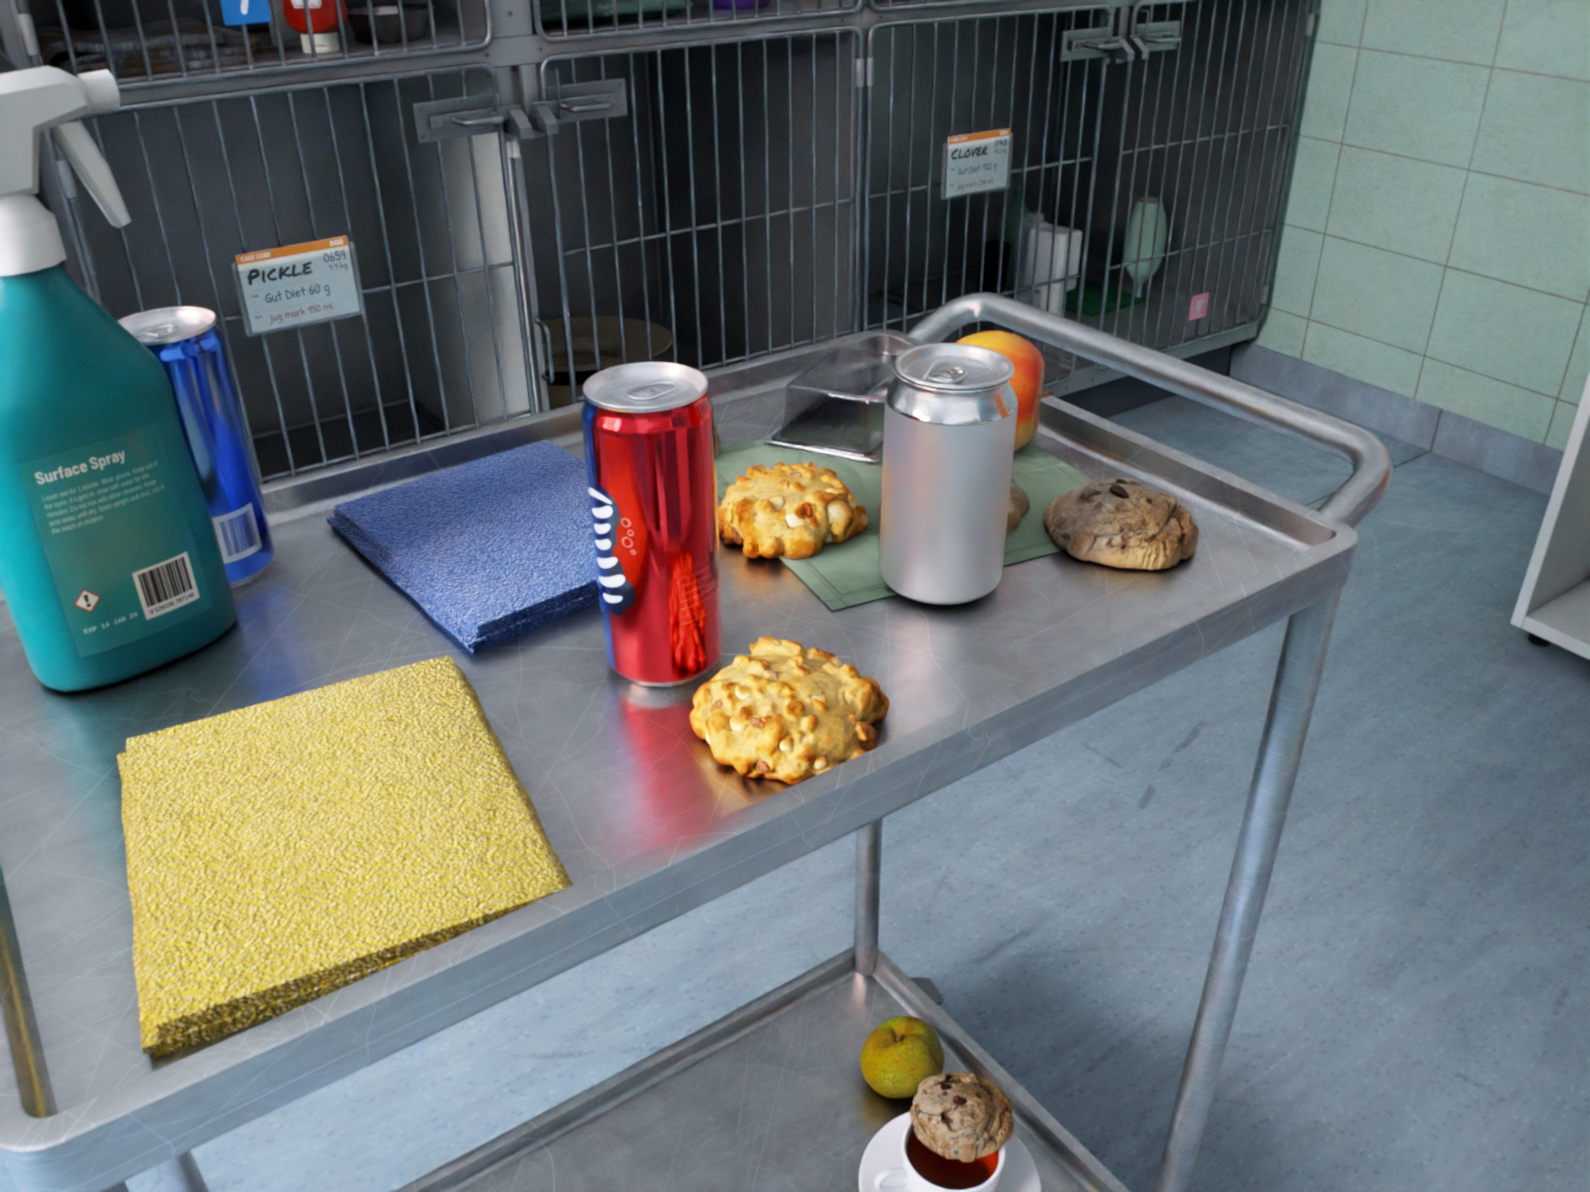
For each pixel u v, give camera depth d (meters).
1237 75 2.848
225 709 0.595
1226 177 2.957
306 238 2.358
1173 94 2.515
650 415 0.533
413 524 0.728
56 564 0.571
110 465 0.571
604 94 1.819
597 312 2.782
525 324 1.915
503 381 2.146
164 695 0.605
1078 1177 1.111
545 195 2.598
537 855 0.488
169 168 2.172
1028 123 2.327
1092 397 2.883
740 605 0.673
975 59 2.195
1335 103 2.719
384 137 2.281
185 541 0.611
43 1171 0.373
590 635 0.649
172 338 0.616
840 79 2.113
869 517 0.756
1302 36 2.686
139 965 0.449
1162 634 0.609
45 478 0.554
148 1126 0.387
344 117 2.306
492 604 0.650
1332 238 2.827
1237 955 0.848
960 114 3.131
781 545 0.706
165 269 2.238
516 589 0.663
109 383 0.560
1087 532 0.707
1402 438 2.828
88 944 0.466
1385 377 2.824
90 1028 0.432
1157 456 0.791
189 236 2.238
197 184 2.210
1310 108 2.772
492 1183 1.111
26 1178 0.375
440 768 0.534
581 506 0.743
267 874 0.480
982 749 0.560
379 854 0.489
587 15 1.842
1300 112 2.795
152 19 1.804
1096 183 3.287
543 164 2.567
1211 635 0.635
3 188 0.514
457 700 0.577
